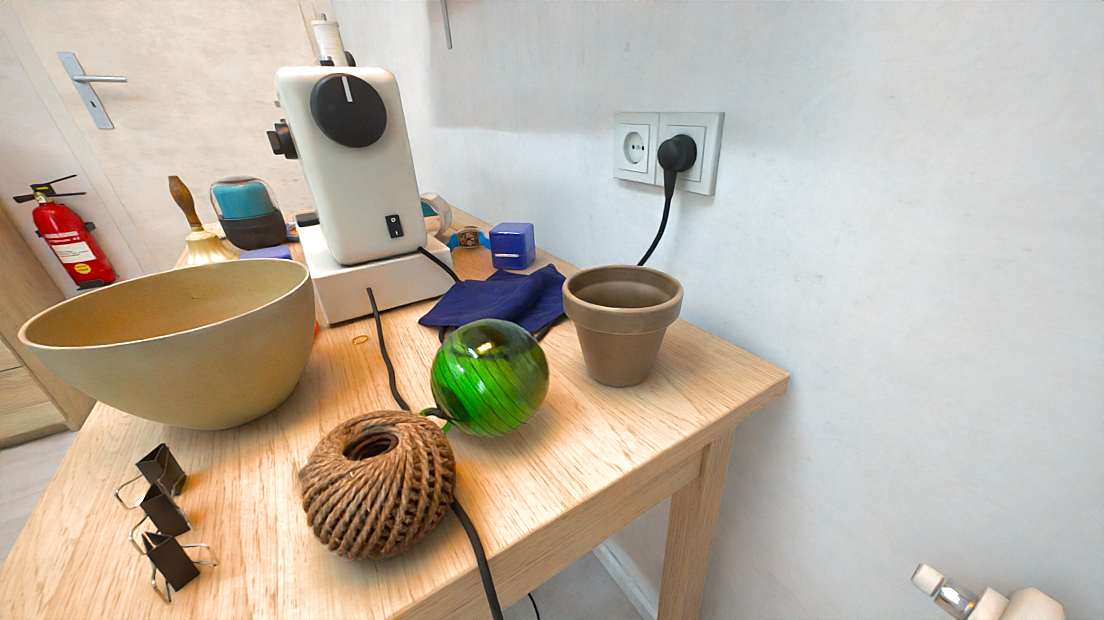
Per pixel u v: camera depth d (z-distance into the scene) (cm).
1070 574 30.9
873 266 35.2
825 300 39.4
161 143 167.9
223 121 174.8
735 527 59.0
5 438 145.4
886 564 41.9
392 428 27.6
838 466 43.1
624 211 60.0
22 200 152.6
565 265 72.7
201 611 24.6
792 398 45.3
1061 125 25.4
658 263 57.1
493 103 84.1
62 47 148.0
